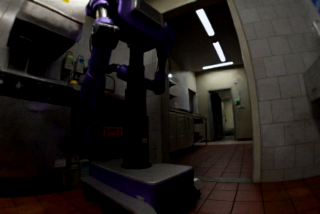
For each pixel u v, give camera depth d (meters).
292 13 1.020
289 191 0.743
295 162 0.931
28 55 1.302
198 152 3.307
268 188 0.911
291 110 1.019
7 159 0.636
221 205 0.818
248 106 5.227
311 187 0.644
